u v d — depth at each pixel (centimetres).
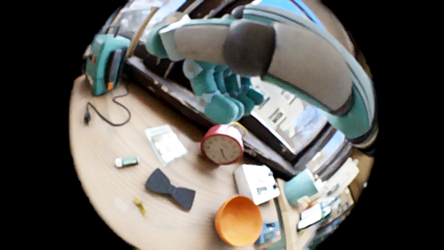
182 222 8.9
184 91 29.6
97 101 8.1
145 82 21.6
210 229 10.1
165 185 12.0
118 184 6.1
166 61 23.9
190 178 17.8
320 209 14.0
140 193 8.4
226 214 14.1
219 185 20.9
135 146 13.6
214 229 10.4
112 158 7.8
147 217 5.9
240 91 9.2
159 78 24.4
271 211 20.8
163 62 23.9
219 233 7.6
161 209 8.8
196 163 22.1
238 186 22.9
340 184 53.2
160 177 12.3
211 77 5.7
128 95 19.2
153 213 7.2
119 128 12.3
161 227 5.9
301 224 13.9
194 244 5.7
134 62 19.5
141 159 13.0
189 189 14.8
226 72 7.9
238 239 8.1
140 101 22.1
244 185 21.6
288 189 33.6
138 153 13.3
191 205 12.3
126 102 17.4
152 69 24.7
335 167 86.3
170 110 30.0
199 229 9.2
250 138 36.8
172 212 9.6
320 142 40.5
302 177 31.6
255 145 34.7
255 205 15.5
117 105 14.3
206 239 7.6
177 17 12.9
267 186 24.1
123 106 15.6
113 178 5.9
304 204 35.1
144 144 15.6
